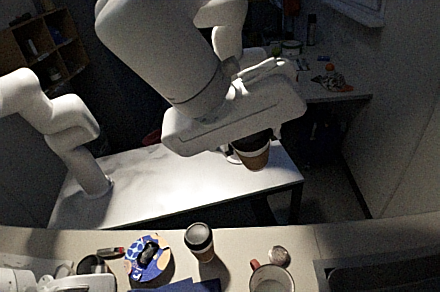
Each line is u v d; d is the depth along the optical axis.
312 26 1.914
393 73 1.089
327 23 1.882
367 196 1.470
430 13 0.763
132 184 0.914
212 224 1.277
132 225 0.788
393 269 0.508
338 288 0.565
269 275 0.497
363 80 1.408
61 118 0.637
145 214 0.794
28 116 0.569
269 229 0.610
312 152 1.795
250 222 1.254
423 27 0.825
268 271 0.482
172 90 0.228
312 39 1.982
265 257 0.554
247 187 0.823
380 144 1.279
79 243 0.648
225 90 0.252
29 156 1.545
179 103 0.246
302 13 2.576
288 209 1.640
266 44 3.086
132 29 0.176
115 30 0.175
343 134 1.690
